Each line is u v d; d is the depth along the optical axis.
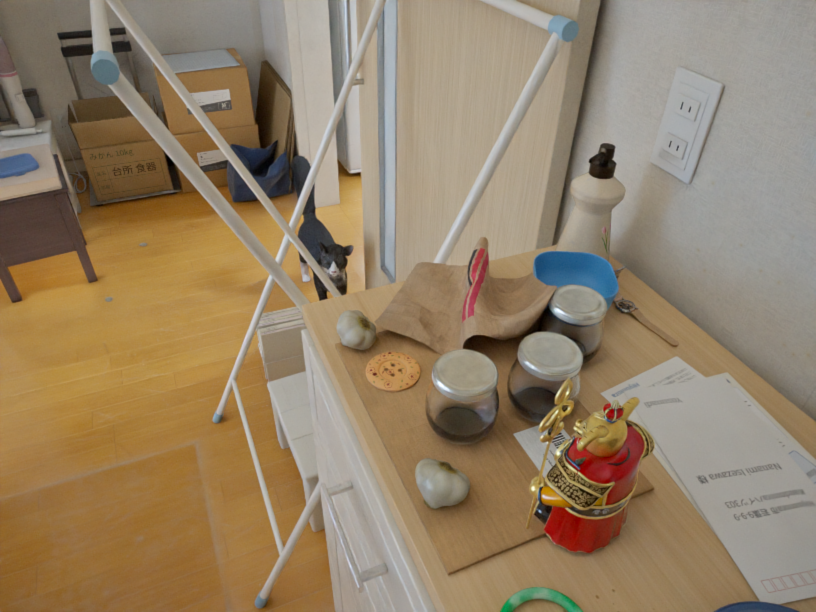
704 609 0.467
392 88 1.440
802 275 0.623
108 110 2.658
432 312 0.740
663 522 0.526
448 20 1.084
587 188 0.742
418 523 0.520
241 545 1.410
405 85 1.330
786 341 0.658
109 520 1.454
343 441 0.664
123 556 1.383
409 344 0.694
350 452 0.639
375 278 1.902
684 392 0.646
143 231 2.485
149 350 1.925
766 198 0.640
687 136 0.708
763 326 0.680
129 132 2.509
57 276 2.228
